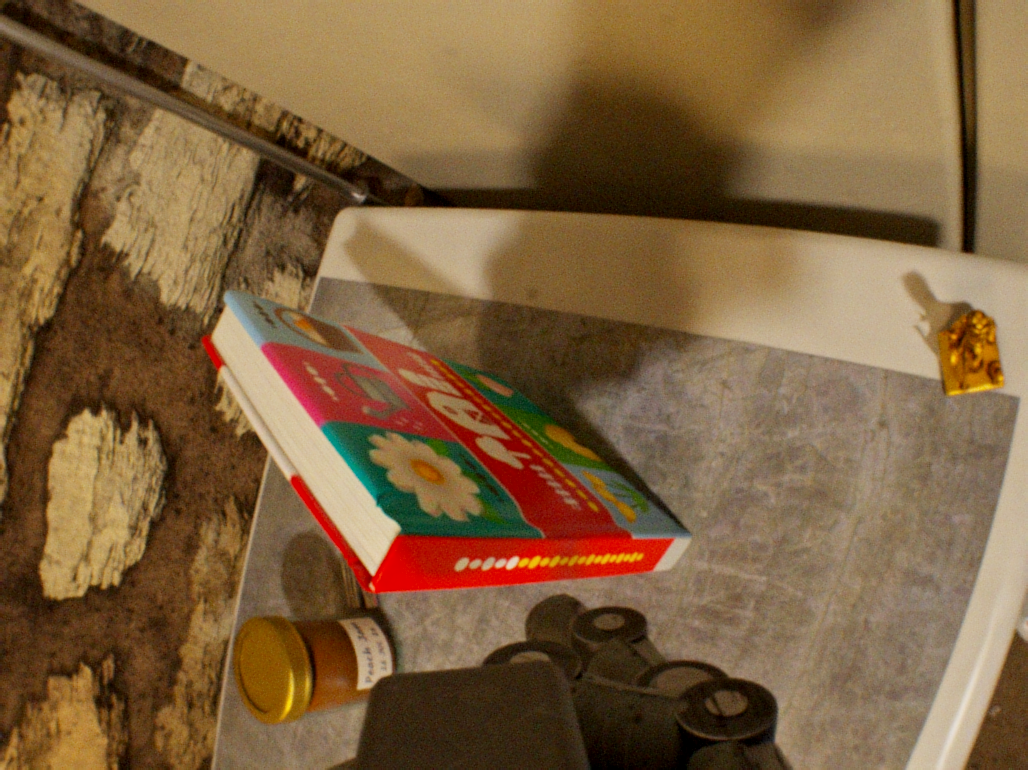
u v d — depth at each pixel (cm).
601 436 37.9
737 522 32.3
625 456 36.7
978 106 29.3
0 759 52.5
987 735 81.6
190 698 69.9
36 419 53.3
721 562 32.3
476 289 45.9
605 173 58.5
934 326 28.2
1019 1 21.1
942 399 27.3
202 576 70.3
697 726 7.2
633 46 36.3
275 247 72.5
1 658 52.0
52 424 54.4
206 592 70.6
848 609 28.1
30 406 52.3
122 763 62.8
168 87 56.1
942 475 26.7
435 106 53.0
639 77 39.8
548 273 42.4
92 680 60.6
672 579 33.7
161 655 67.7
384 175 81.7
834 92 33.8
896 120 33.9
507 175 66.4
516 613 38.9
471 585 20.9
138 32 46.7
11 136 45.0
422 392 28.8
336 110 58.8
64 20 46.4
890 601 27.0
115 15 43.7
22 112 45.3
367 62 47.0
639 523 30.5
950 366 27.0
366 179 79.9
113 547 60.0
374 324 51.5
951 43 26.2
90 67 44.6
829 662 28.0
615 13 33.3
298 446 21.5
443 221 49.2
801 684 28.5
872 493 28.6
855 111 34.8
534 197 71.4
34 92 46.1
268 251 71.6
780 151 43.7
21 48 44.9
